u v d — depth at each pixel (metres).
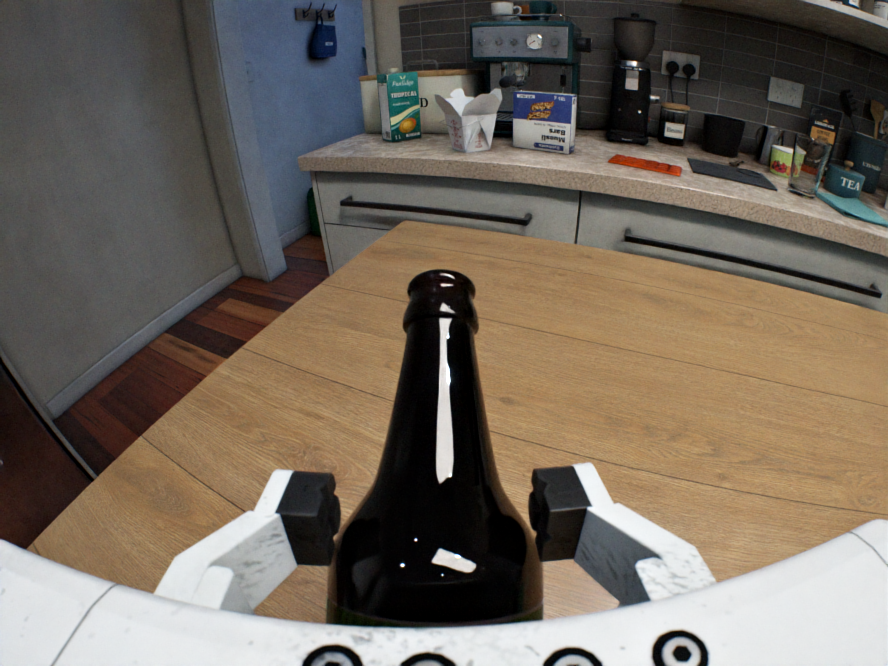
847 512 0.221
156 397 1.525
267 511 0.078
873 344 0.384
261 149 2.329
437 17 1.190
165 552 0.243
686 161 0.856
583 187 0.761
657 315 0.471
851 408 0.308
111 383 1.596
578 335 0.448
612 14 0.982
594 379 0.388
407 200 0.971
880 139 0.772
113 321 1.653
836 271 0.618
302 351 0.446
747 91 0.929
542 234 0.880
